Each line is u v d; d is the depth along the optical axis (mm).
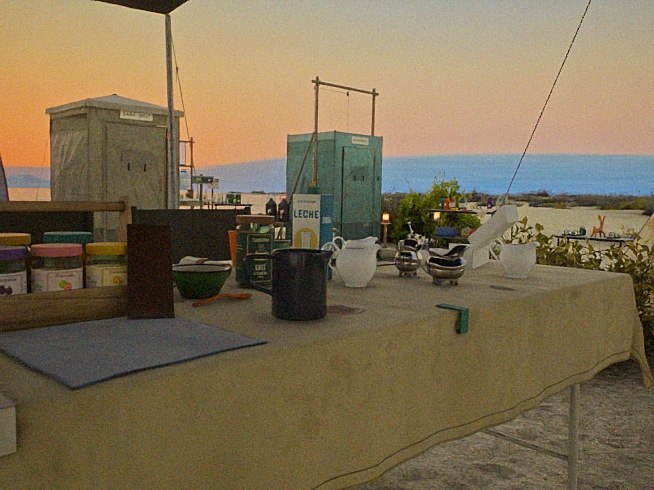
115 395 614
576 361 1428
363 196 10262
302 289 917
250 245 1236
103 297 919
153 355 721
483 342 1113
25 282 869
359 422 881
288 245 1529
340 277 1309
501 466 2052
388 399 924
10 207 901
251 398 734
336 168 9741
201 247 2292
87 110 6852
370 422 892
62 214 1895
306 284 918
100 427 604
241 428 723
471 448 2194
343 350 850
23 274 862
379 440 905
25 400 564
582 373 1443
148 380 641
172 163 3608
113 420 613
